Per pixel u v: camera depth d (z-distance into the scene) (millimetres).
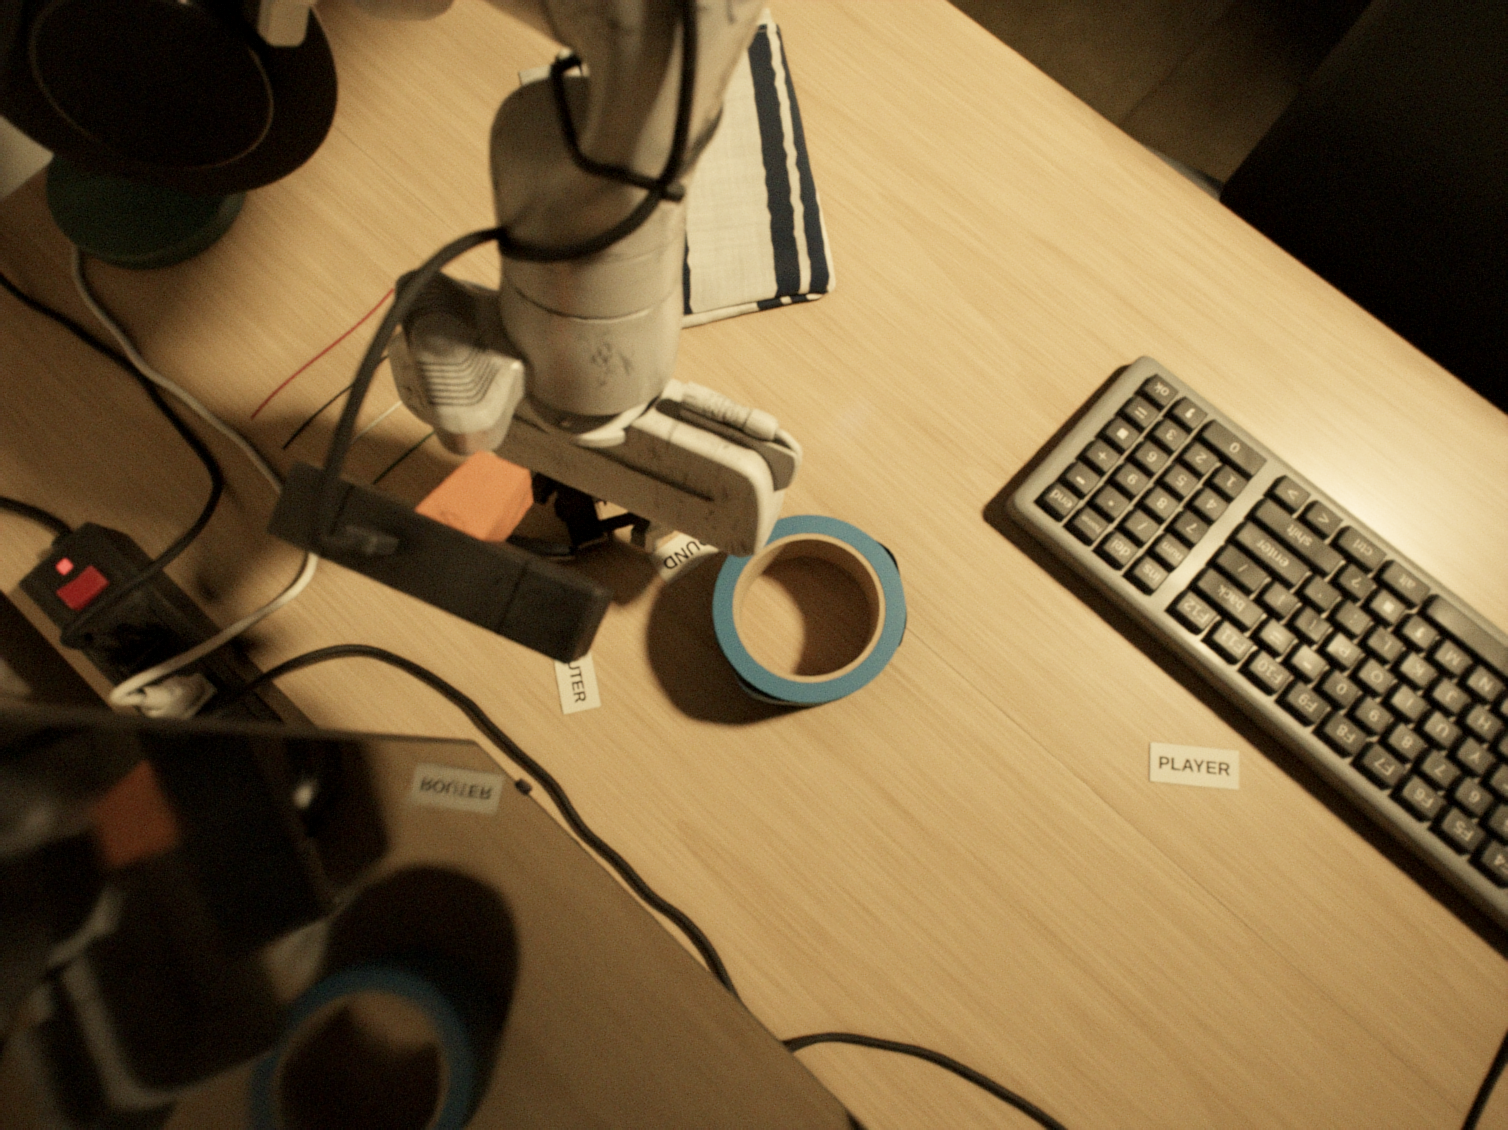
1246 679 479
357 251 556
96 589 477
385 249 556
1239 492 498
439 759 318
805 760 492
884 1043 459
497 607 309
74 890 121
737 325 544
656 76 228
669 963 330
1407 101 523
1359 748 472
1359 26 517
